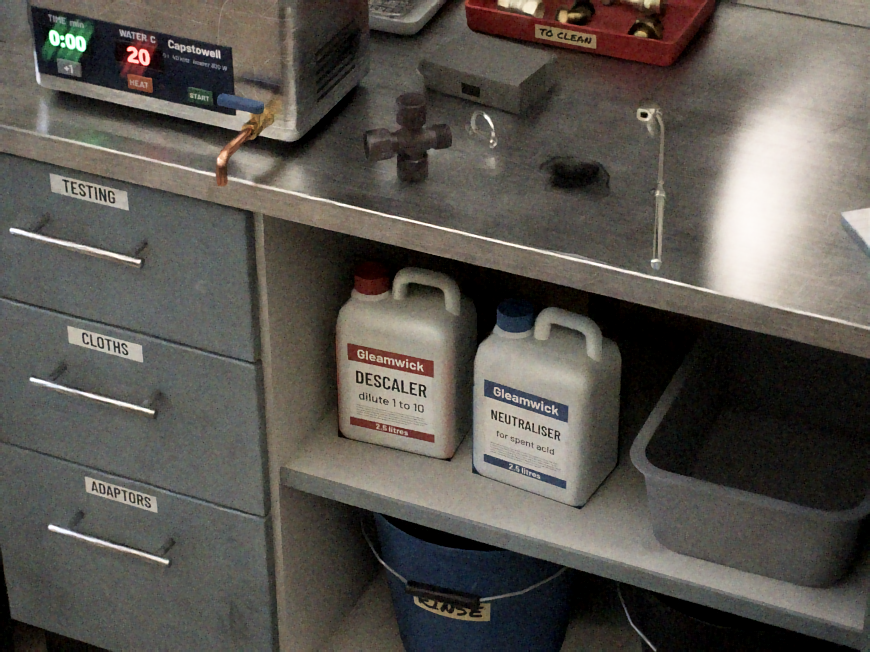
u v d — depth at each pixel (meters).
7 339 2.771
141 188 2.554
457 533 2.649
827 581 2.522
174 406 2.707
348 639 2.986
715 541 2.544
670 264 2.312
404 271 2.656
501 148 2.509
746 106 2.580
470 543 3.055
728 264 2.311
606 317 2.977
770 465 2.708
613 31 2.727
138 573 2.887
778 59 2.672
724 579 2.548
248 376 2.631
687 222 2.378
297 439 2.748
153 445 2.756
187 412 2.703
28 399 2.809
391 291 2.690
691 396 2.679
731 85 2.621
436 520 2.653
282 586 2.815
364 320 2.662
